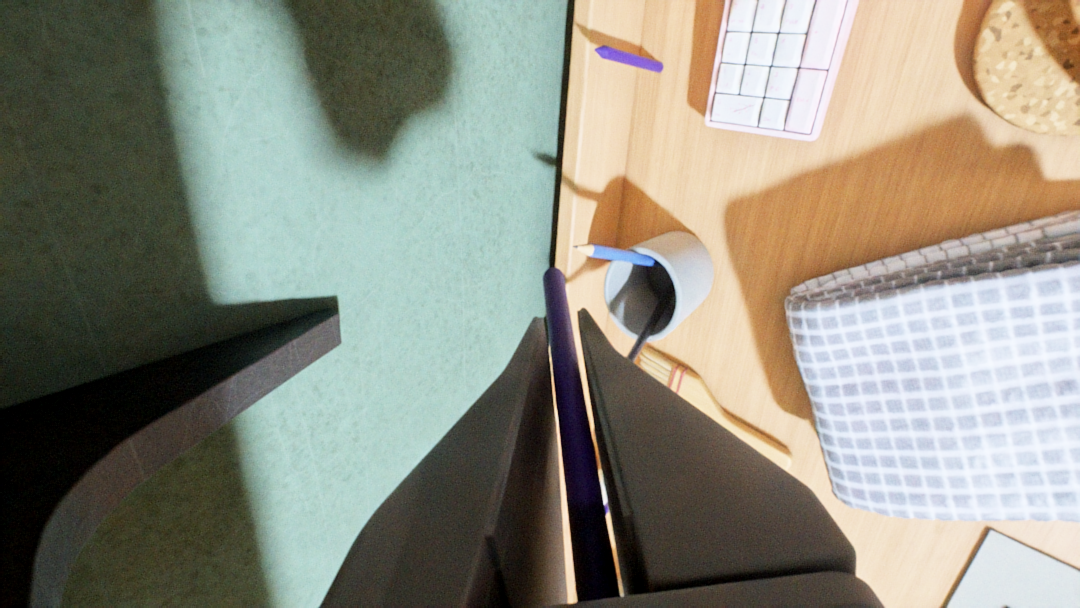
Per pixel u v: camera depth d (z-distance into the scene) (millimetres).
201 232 197
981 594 330
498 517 56
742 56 330
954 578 341
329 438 277
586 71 346
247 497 244
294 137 218
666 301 392
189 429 173
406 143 269
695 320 427
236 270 212
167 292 192
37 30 146
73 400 166
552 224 417
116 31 161
